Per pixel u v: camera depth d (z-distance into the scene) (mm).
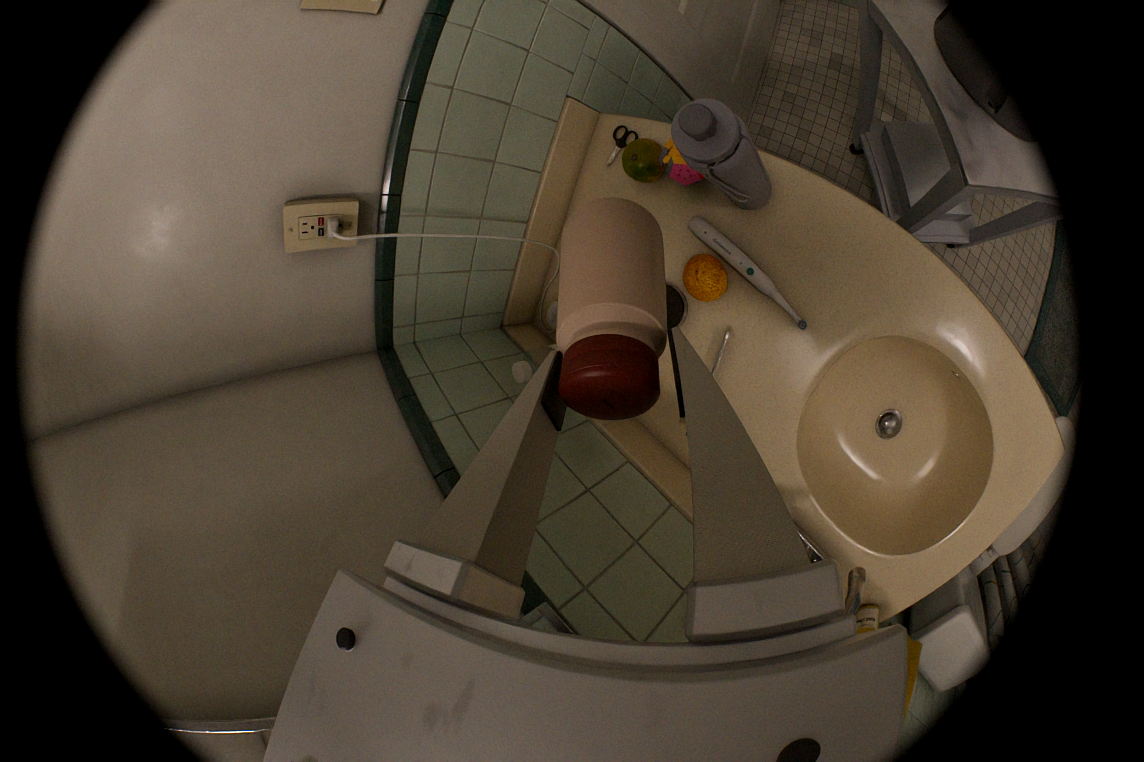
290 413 368
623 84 473
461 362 592
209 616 93
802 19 383
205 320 269
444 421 463
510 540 78
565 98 441
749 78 660
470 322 665
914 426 259
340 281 424
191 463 211
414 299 536
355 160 323
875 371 322
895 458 288
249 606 140
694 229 403
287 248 305
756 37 517
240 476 252
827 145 616
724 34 480
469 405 508
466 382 551
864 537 259
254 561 185
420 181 404
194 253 211
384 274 460
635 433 554
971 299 108
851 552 261
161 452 181
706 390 82
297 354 432
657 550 371
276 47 128
